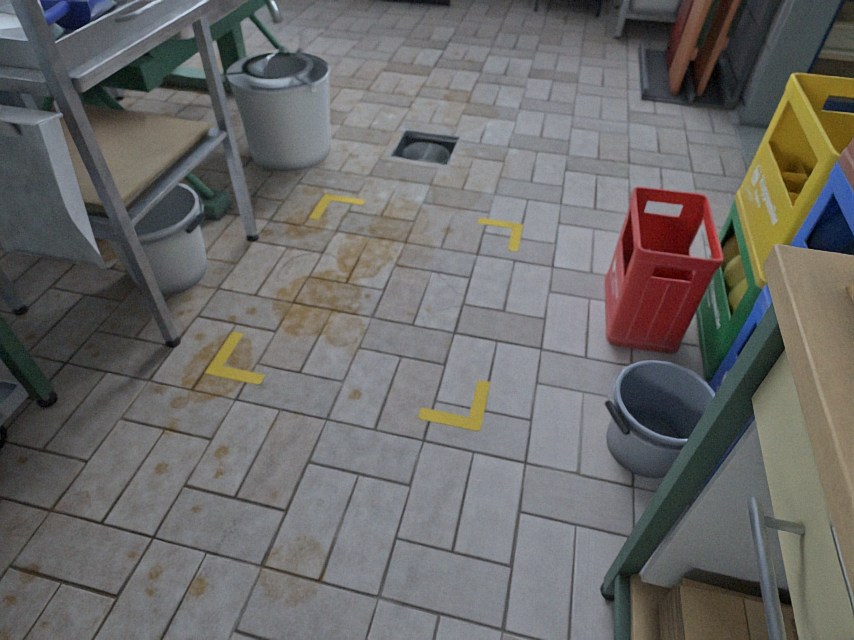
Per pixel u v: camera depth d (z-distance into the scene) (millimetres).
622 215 2087
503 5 3770
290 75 2070
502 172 2284
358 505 1275
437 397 1491
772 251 579
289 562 1184
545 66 3054
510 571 1180
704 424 745
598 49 3240
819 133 1129
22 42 1080
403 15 3592
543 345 1626
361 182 2215
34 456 1348
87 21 1259
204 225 2002
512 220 2054
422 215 2067
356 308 1720
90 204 1341
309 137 2198
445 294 1771
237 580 1157
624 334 1585
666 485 857
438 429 1420
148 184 1423
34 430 1399
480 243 1959
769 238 1283
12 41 1084
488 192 2180
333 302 1737
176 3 1377
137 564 1178
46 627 1090
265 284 1789
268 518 1250
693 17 2652
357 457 1361
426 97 2762
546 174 2280
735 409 689
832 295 524
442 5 3739
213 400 1471
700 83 2746
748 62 2556
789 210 1208
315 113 2154
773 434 592
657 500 888
